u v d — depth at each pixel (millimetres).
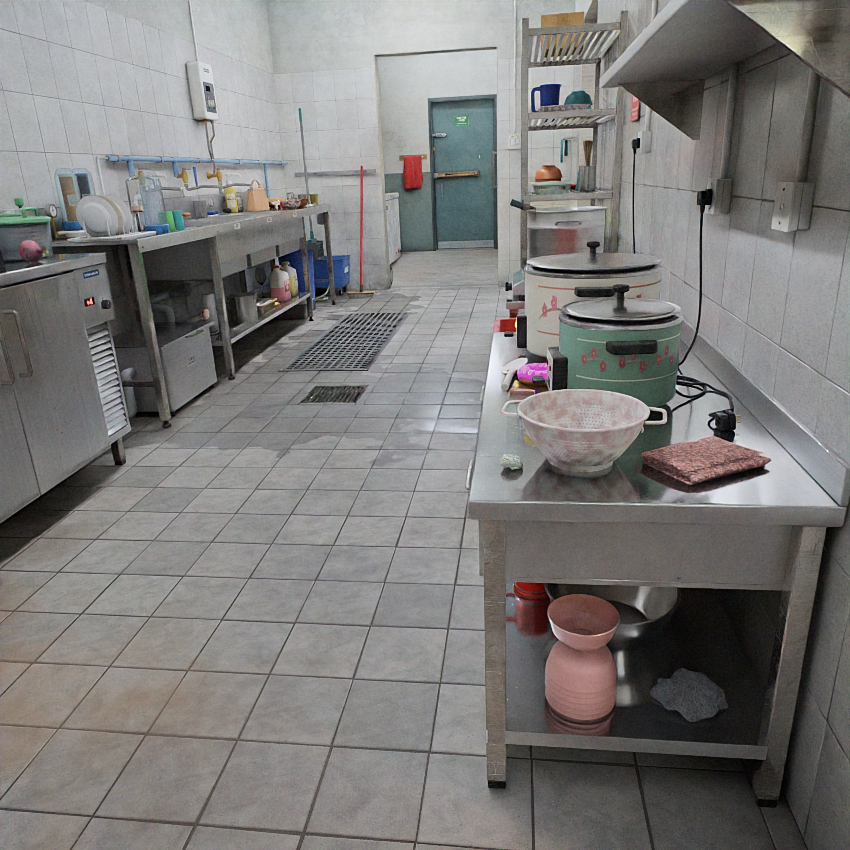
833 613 1062
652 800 1256
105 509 2492
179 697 1561
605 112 3149
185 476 2743
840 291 1042
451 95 9535
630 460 1197
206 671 1644
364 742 1414
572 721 1255
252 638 1754
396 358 4361
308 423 3277
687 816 1223
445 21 6113
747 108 1468
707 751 1202
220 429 3250
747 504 1027
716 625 1497
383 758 1374
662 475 1134
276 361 4421
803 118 1133
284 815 1260
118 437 2783
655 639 1462
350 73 6353
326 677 1606
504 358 1882
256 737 1440
